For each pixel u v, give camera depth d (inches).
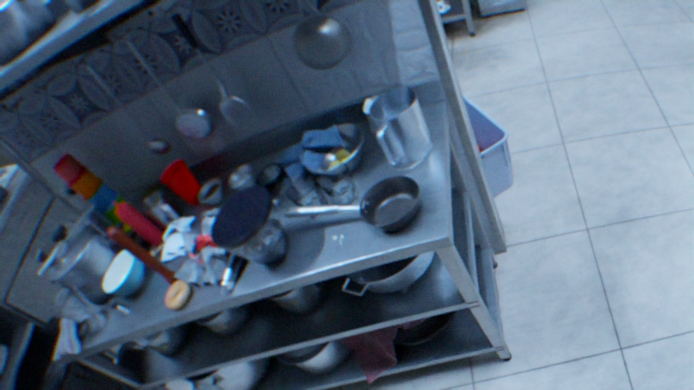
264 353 45.53
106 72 25.08
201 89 32.64
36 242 46.30
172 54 27.94
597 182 83.62
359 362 59.45
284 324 47.24
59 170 25.61
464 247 52.67
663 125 91.92
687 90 98.36
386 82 42.01
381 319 47.95
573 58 104.10
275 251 33.69
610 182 83.68
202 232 36.60
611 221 79.29
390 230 36.37
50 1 16.84
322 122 42.06
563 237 77.49
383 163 40.95
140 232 33.54
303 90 38.66
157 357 44.07
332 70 38.18
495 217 67.71
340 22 32.57
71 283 28.07
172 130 34.45
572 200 81.43
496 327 58.45
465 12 102.90
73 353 29.16
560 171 84.87
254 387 56.31
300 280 35.07
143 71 27.44
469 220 54.62
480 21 114.97
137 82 27.91
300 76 37.13
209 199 37.27
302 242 36.38
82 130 27.78
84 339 30.46
